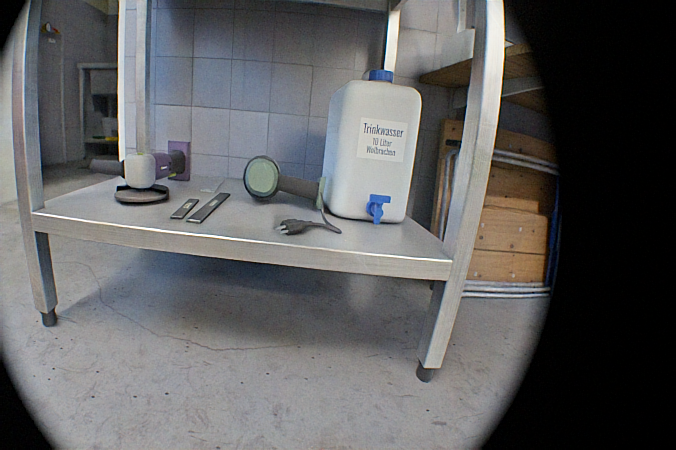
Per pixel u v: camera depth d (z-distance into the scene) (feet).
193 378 1.591
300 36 2.980
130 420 1.277
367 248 1.535
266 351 1.862
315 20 2.932
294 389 1.586
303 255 1.501
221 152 3.316
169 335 1.908
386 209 1.988
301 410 1.454
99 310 2.047
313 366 1.766
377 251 1.505
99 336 1.791
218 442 1.245
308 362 1.796
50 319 1.776
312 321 2.209
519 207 2.896
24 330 1.673
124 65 3.162
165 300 2.289
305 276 2.899
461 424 1.331
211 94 3.178
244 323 2.117
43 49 6.856
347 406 1.488
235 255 1.527
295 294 2.561
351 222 1.978
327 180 2.322
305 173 3.303
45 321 1.757
